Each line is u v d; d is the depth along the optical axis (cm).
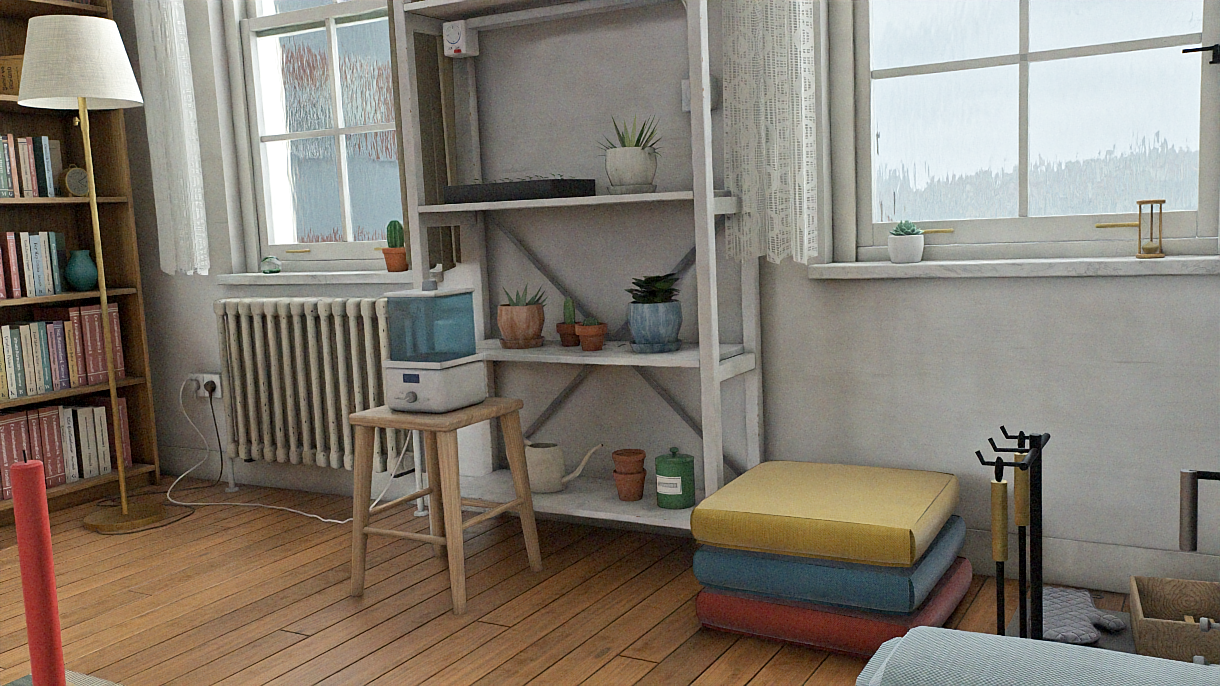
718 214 282.3
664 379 296.6
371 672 220.0
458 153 322.1
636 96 290.0
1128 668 66.6
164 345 400.3
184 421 400.1
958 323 255.1
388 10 311.7
